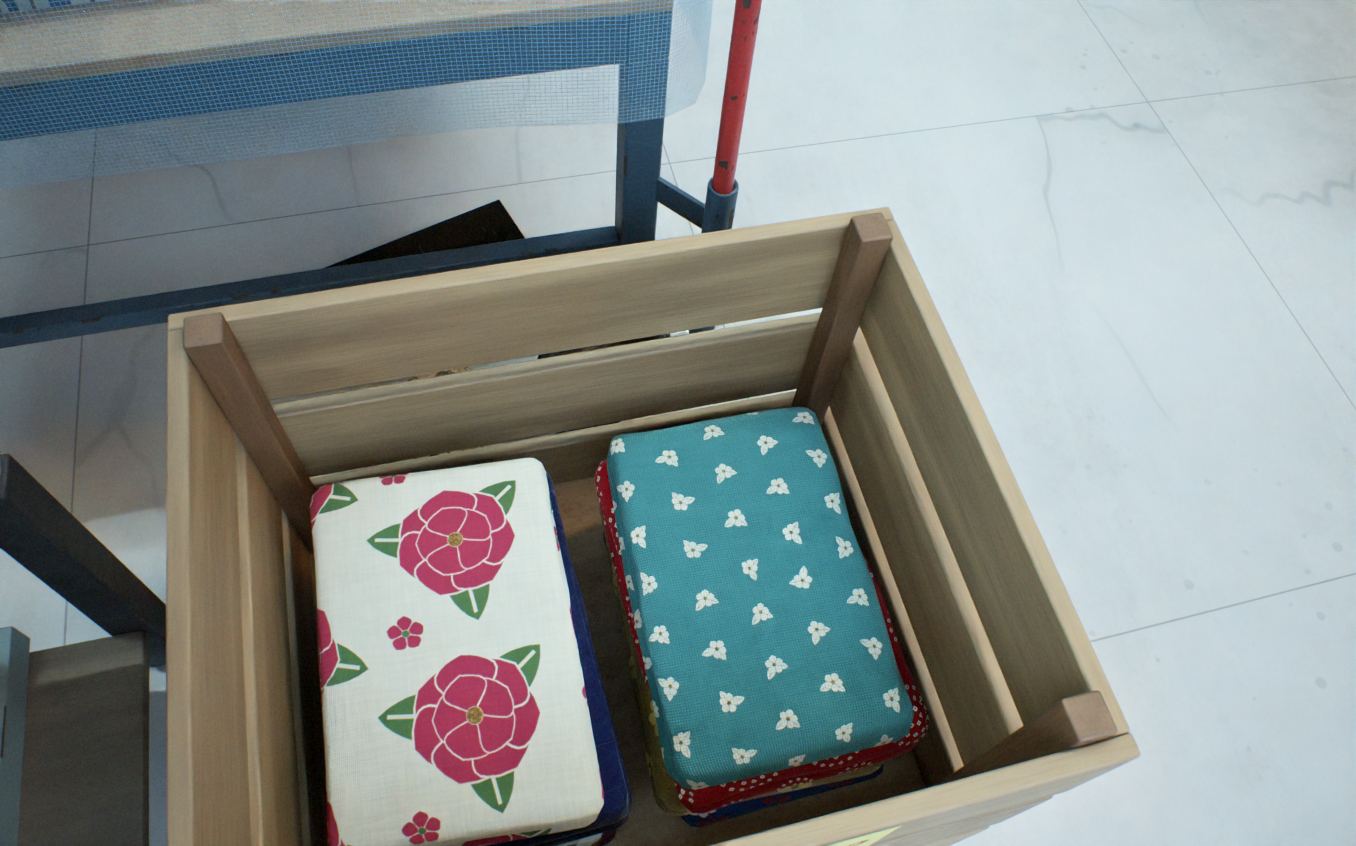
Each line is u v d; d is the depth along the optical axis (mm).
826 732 610
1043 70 1243
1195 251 1102
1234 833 783
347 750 582
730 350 740
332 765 578
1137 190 1145
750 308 700
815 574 659
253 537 637
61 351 941
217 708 502
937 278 1057
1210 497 940
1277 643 868
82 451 889
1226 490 946
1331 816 794
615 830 690
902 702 622
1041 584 527
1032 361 1009
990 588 586
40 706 695
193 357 564
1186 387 1005
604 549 824
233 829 491
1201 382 1010
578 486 852
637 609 666
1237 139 1203
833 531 675
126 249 1007
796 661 628
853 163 1136
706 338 727
